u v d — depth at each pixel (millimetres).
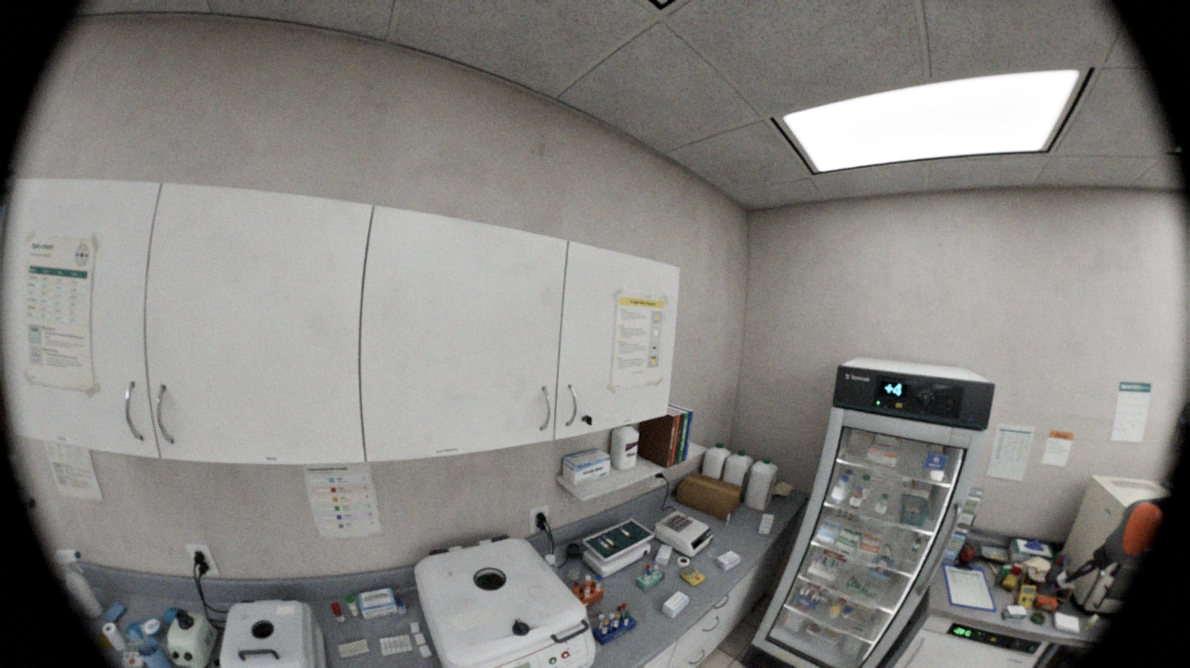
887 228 1324
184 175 385
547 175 1095
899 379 825
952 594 498
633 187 1358
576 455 1191
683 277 1599
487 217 971
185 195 267
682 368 1632
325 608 551
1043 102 288
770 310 1910
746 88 855
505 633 504
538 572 736
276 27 454
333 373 473
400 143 777
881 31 446
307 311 441
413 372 571
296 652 293
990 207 843
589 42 747
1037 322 655
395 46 695
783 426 1761
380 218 516
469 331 642
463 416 637
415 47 715
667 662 786
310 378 445
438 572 658
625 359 919
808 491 1554
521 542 864
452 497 917
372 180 741
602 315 861
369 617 589
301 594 535
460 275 625
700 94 938
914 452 976
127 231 190
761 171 1437
